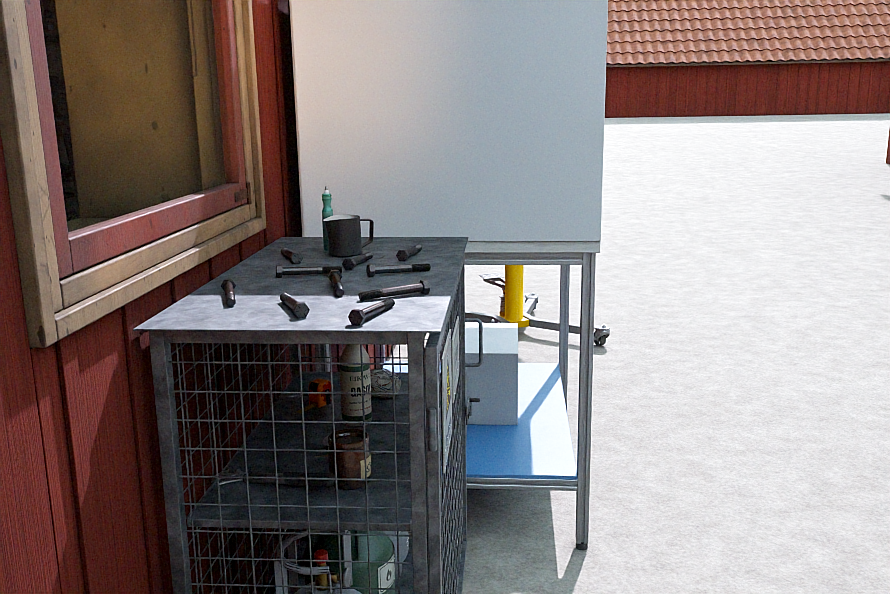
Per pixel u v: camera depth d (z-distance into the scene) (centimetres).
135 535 140.1
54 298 113.8
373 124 222.3
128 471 137.3
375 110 221.4
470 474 244.7
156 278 142.9
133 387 137.4
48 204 112.3
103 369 128.7
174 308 148.5
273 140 220.2
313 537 187.7
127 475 137.0
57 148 115.2
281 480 158.1
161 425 141.3
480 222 226.1
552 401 301.1
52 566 114.9
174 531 145.7
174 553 146.7
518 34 214.4
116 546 133.4
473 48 216.0
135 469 139.9
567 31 213.3
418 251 197.4
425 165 223.7
